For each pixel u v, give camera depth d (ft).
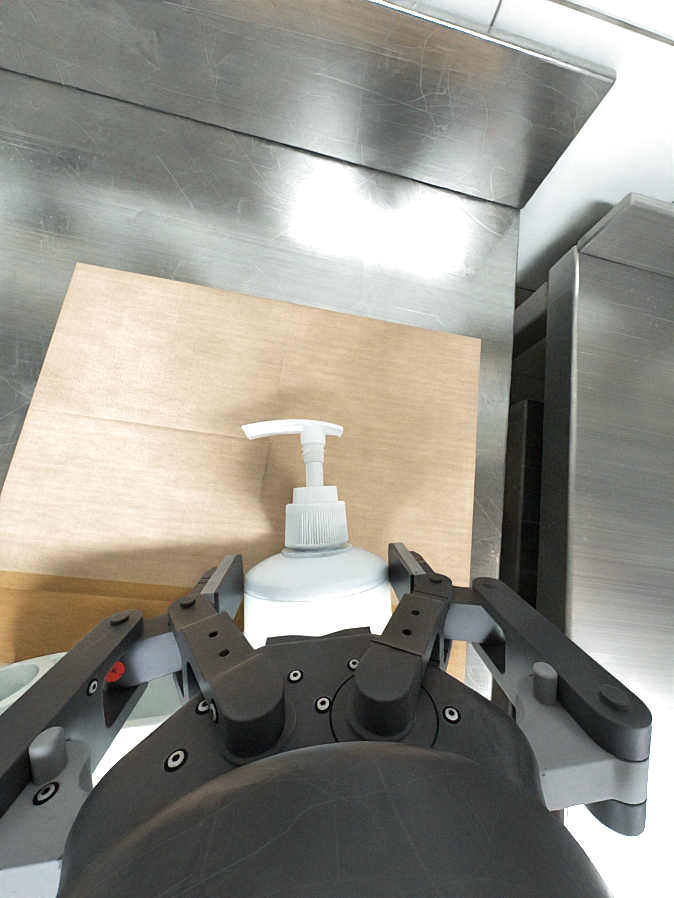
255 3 0.587
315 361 0.720
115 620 0.308
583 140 0.751
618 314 0.886
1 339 0.649
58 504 0.599
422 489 0.704
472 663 0.670
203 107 0.767
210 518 0.633
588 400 0.823
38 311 0.669
